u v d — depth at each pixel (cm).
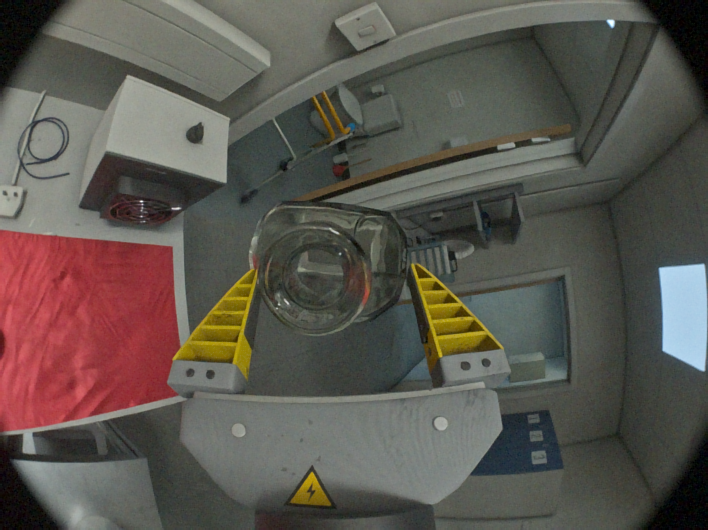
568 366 200.6
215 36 33.7
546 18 33.0
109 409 32.6
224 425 9.0
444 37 43.5
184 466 105.6
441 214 178.7
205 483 111.7
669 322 99.4
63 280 30.0
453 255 160.5
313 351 219.9
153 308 45.3
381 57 49.7
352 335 276.5
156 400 41.3
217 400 9.8
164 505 86.3
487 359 11.6
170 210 41.9
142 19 24.1
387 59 50.4
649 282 126.6
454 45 237.7
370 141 297.3
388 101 267.4
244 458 8.2
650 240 119.7
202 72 41.3
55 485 23.3
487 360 11.5
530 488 122.3
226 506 116.1
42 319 25.5
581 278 195.0
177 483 98.2
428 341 13.4
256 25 37.6
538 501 117.4
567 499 117.4
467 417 9.4
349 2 35.6
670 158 77.2
